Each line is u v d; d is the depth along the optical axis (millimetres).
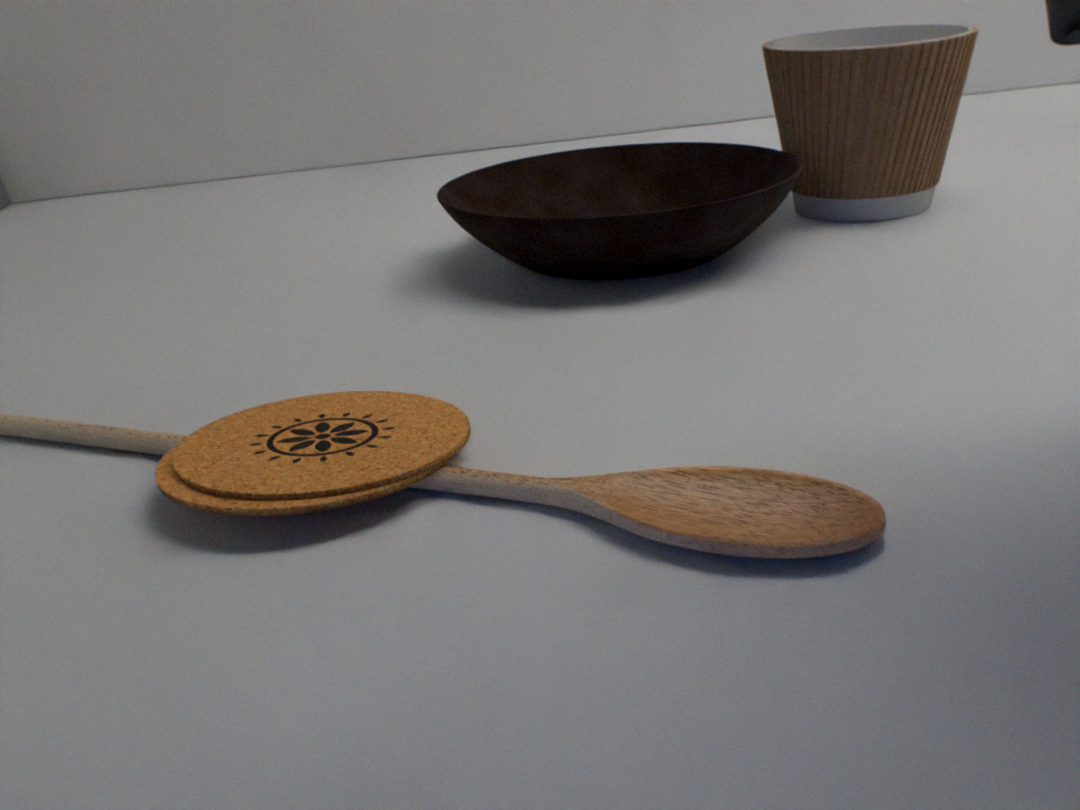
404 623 279
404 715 246
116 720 254
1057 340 409
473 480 334
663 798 215
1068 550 280
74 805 229
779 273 518
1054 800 204
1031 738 220
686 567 290
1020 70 912
